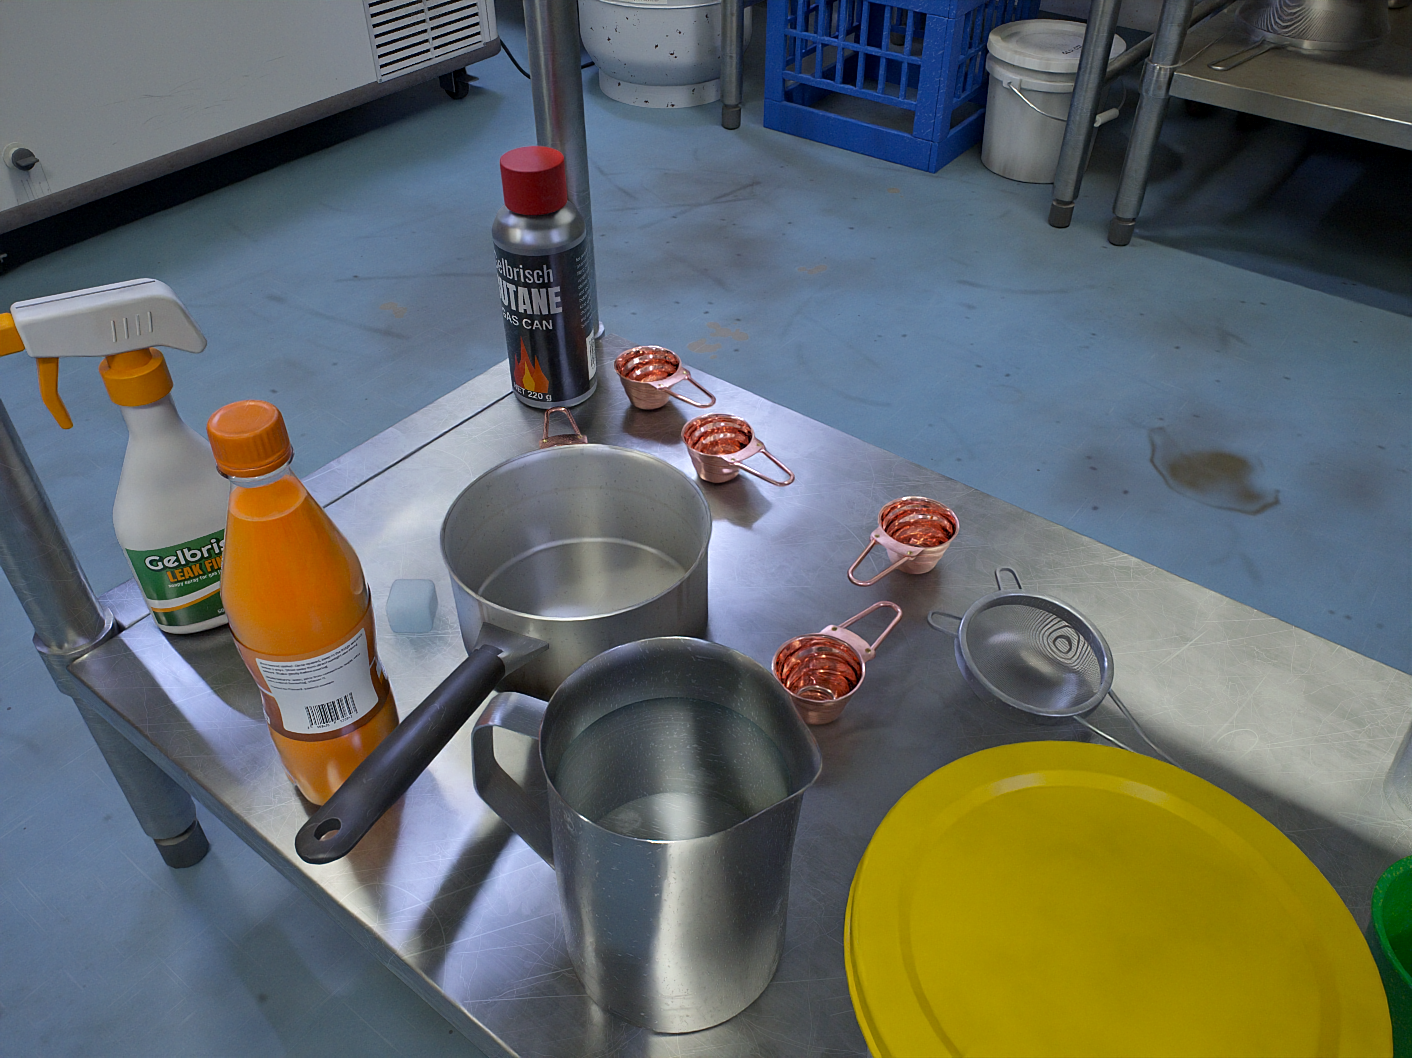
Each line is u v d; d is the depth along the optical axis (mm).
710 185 1798
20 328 575
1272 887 432
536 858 597
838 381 1375
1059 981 404
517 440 877
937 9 1687
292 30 1698
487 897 580
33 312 579
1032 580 759
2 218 1482
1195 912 424
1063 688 683
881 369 1396
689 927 469
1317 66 1486
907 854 439
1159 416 1321
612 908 469
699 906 462
